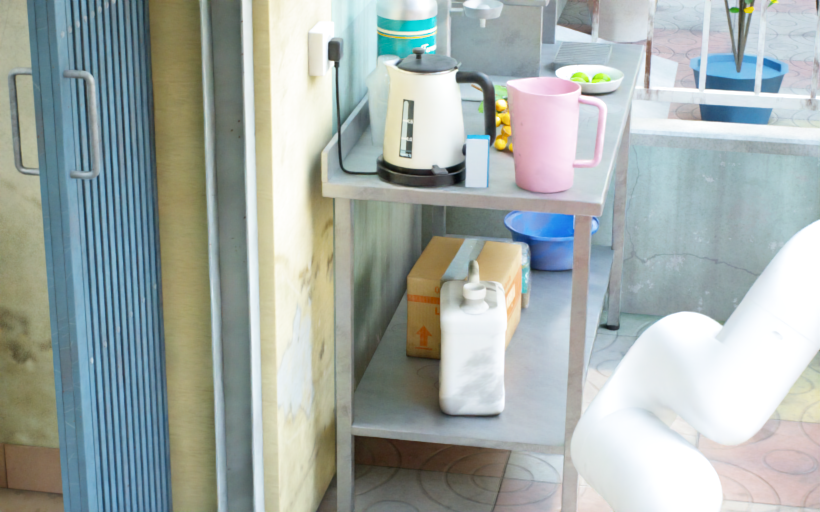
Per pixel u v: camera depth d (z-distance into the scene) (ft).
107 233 9.522
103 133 9.309
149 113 10.020
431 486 12.296
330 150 10.874
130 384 10.088
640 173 14.672
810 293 5.346
